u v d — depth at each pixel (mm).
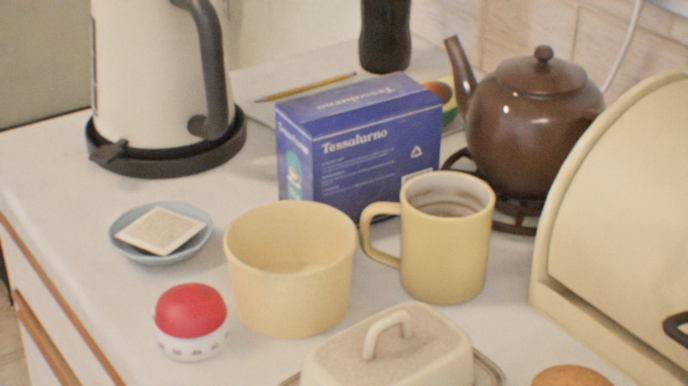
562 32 1185
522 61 1003
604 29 1130
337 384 744
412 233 885
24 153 1148
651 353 853
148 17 1029
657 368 800
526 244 997
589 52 1159
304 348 865
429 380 762
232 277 879
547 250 885
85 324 935
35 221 1031
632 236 806
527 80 975
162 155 1095
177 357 845
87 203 1059
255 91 1282
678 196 787
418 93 1006
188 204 1011
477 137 1001
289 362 850
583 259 848
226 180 1099
